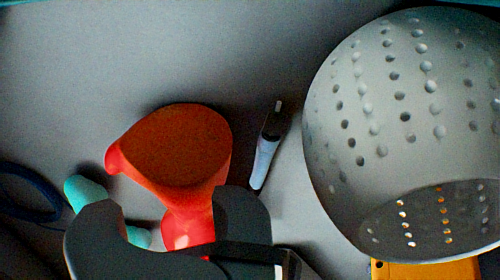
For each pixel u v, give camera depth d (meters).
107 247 0.171
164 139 0.252
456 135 0.142
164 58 0.239
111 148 0.256
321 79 0.185
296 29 0.219
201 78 0.250
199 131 0.255
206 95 0.262
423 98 0.147
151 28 0.222
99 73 0.249
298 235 0.412
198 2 0.208
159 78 0.251
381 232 0.226
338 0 0.203
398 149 0.150
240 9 0.210
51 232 0.444
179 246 0.324
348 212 0.172
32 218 0.401
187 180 0.237
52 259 0.514
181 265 0.160
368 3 0.203
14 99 0.270
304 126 0.196
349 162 0.164
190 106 0.266
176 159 0.245
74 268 0.158
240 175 0.331
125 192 0.361
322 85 0.182
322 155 0.178
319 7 0.207
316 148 0.182
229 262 0.160
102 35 0.226
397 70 0.154
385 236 0.224
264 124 0.265
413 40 0.156
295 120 0.277
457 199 0.234
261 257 0.159
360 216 0.167
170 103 0.269
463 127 0.141
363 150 0.159
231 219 0.189
